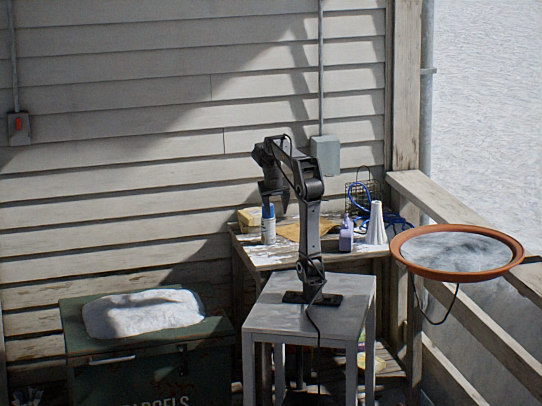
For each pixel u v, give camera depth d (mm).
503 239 3252
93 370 3469
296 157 3319
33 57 3682
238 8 3842
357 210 4135
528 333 3802
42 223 3825
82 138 3790
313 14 3941
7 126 3709
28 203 3801
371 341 3620
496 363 3865
